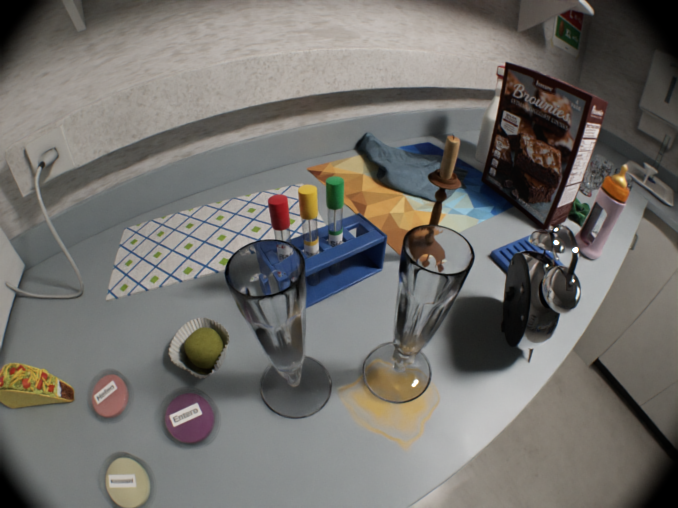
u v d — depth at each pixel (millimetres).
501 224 505
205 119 512
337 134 670
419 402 282
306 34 493
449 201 552
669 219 605
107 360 297
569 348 310
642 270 783
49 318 331
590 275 406
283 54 457
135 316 353
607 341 1008
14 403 197
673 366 642
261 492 212
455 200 555
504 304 349
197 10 360
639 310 820
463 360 316
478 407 271
